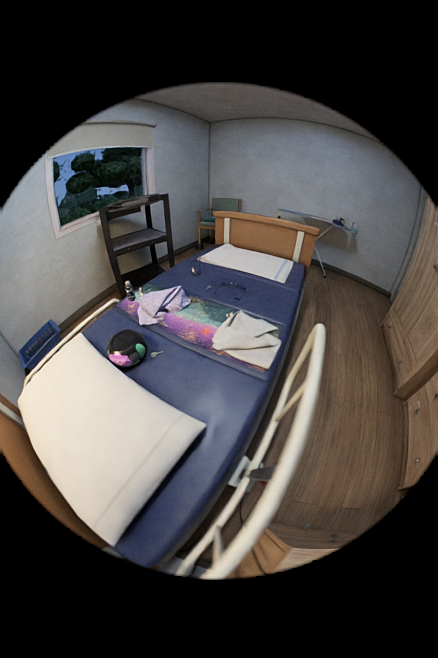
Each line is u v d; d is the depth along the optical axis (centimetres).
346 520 36.1
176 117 109.9
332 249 237.1
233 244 154.3
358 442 74.0
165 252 251.7
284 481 17.3
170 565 18.9
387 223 149.3
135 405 37.6
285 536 22.2
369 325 157.7
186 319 76.5
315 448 77.6
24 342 97.6
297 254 129.8
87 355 47.4
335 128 85.7
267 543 21.2
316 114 71.2
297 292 96.7
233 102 85.2
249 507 56.2
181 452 33.8
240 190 245.2
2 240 45.5
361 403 94.3
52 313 124.9
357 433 78.8
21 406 29.6
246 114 119.4
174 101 74.2
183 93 57.8
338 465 66.4
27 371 96.1
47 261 101.1
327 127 91.7
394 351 112.0
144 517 23.1
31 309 99.6
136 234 154.5
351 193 157.3
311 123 99.1
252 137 161.2
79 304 154.7
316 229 107.8
